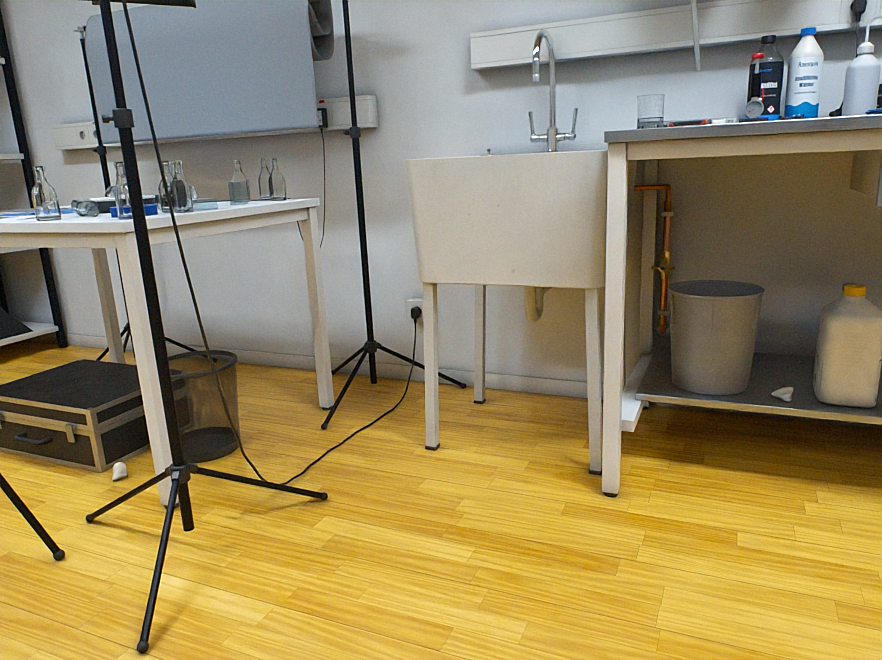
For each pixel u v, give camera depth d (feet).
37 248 11.108
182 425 6.999
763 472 5.797
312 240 7.226
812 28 5.689
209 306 9.852
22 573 4.817
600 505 5.378
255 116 7.595
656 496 5.478
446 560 4.734
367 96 7.736
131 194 4.336
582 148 7.088
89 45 8.336
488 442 6.675
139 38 7.986
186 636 4.082
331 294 8.897
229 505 5.658
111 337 8.953
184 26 7.684
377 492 5.763
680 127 4.541
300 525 5.289
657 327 7.185
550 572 4.542
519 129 7.312
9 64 10.095
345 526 5.243
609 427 5.341
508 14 7.052
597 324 5.562
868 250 6.255
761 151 4.436
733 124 4.406
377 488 5.834
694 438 6.544
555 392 7.897
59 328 11.119
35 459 6.775
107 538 5.231
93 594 4.536
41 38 9.877
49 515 5.631
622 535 4.942
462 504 5.495
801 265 6.516
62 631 4.179
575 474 5.920
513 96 7.248
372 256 8.488
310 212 7.154
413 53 7.588
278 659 3.854
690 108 6.568
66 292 11.088
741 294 5.956
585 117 6.996
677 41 6.292
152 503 5.755
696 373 5.692
